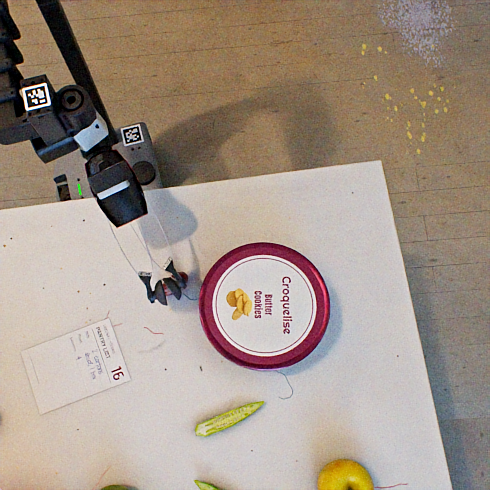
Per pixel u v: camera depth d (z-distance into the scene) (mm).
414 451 734
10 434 765
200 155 1634
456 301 1503
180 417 758
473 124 1612
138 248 814
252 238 809
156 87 1690
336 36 1697
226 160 1626
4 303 806
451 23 1687
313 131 1632
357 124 1630
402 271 787
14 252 822
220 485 737
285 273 716
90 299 801
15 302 805
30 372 780
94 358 781
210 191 828
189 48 1713
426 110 1629
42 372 780
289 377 763
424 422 741
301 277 714
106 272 808
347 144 1618
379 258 793
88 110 610
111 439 757
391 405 748
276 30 1712
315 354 768
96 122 650
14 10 1775
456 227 1548
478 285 1510
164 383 769
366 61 1673
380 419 745
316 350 769
